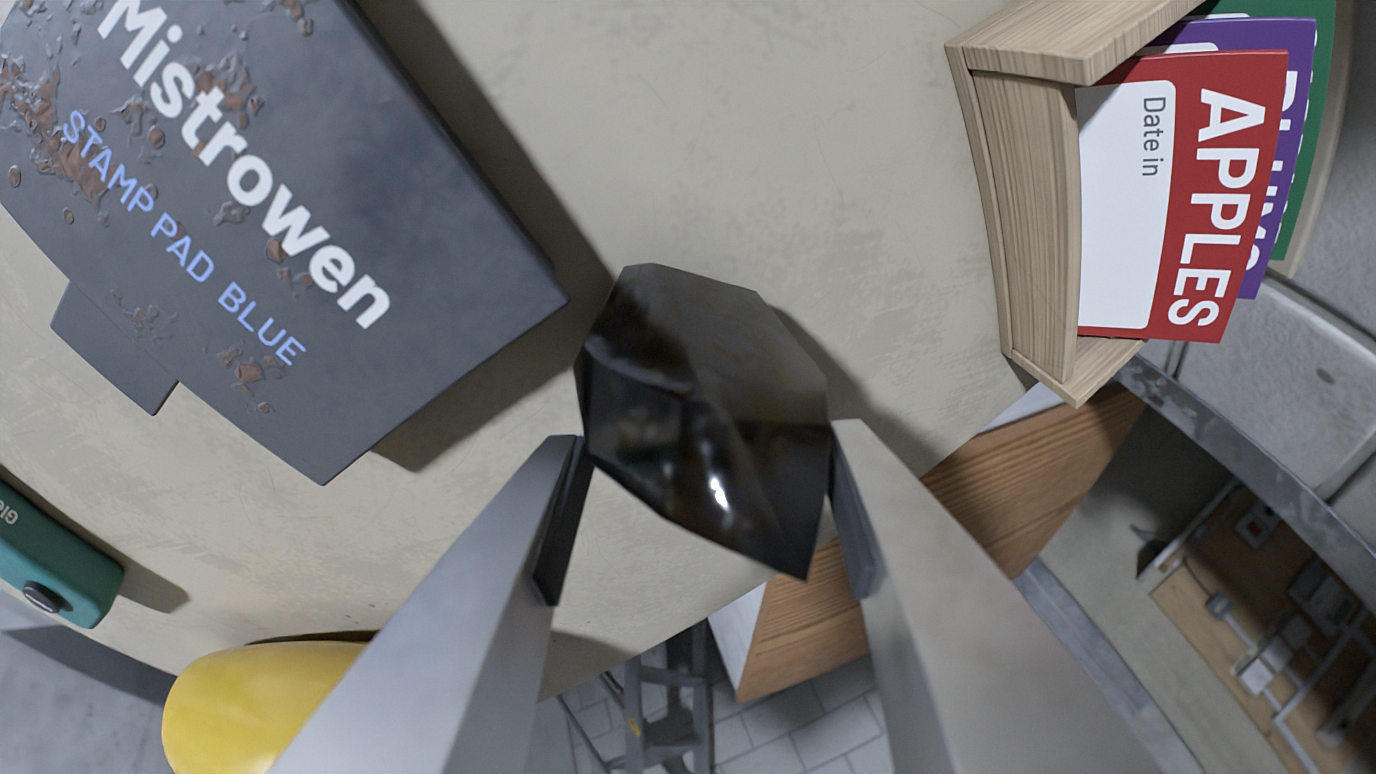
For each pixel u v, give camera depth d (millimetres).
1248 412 200
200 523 103
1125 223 97
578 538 154
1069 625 970
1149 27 56
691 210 99
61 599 75
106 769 401
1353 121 67
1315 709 472
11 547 61
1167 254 95
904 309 136
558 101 78
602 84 79
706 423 64
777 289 118
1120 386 552
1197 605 864
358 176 61
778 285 118
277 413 79
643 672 1340
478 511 133
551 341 108
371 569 135
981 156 106
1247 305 170
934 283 133
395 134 60
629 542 163
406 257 72
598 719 1782
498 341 86
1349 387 116
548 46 72
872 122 97
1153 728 689
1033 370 149
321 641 140
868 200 110
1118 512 1176
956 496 505
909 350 148
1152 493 1130
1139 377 298
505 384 111
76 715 410
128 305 55
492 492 130
